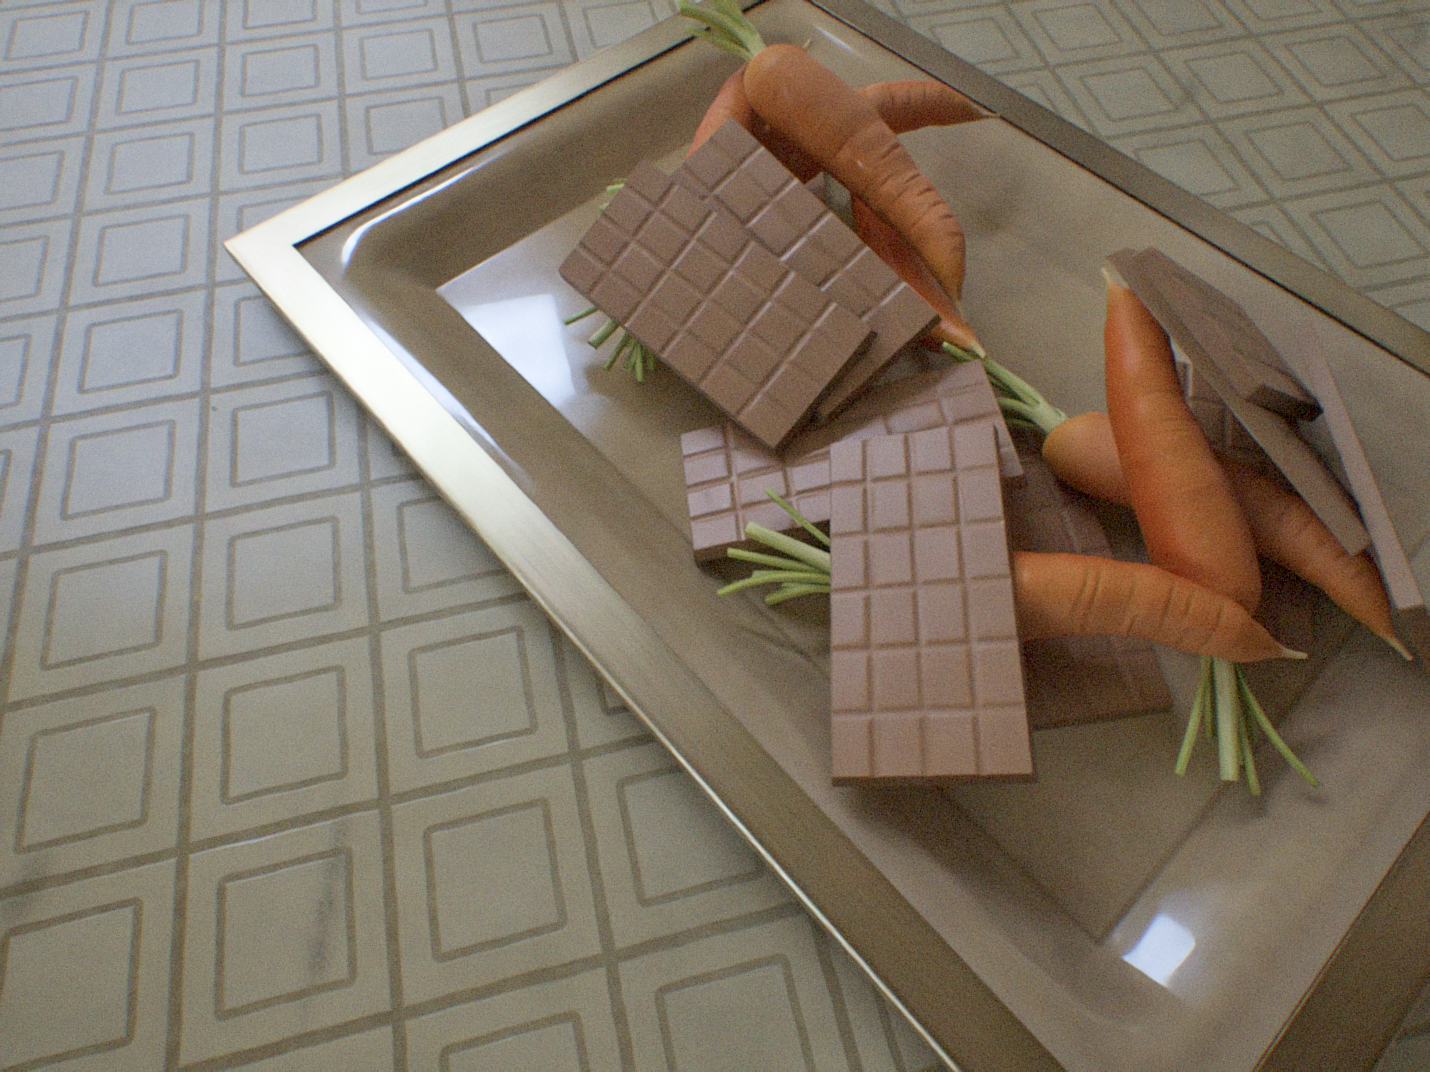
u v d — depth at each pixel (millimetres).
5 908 336
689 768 335
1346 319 450
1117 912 335
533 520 388
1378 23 630
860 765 319
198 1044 314
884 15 580
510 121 523
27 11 626
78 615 396
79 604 399
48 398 456
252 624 395
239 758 365
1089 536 407
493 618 397
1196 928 321
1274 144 563
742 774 334
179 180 539
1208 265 473
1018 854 345
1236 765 338
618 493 419
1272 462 423
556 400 454
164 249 510
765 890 341
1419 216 531
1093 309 488
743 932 334
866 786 340
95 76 589
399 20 623
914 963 302
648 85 547
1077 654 379
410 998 322
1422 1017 321
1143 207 494
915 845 327
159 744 368
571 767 364
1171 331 352
